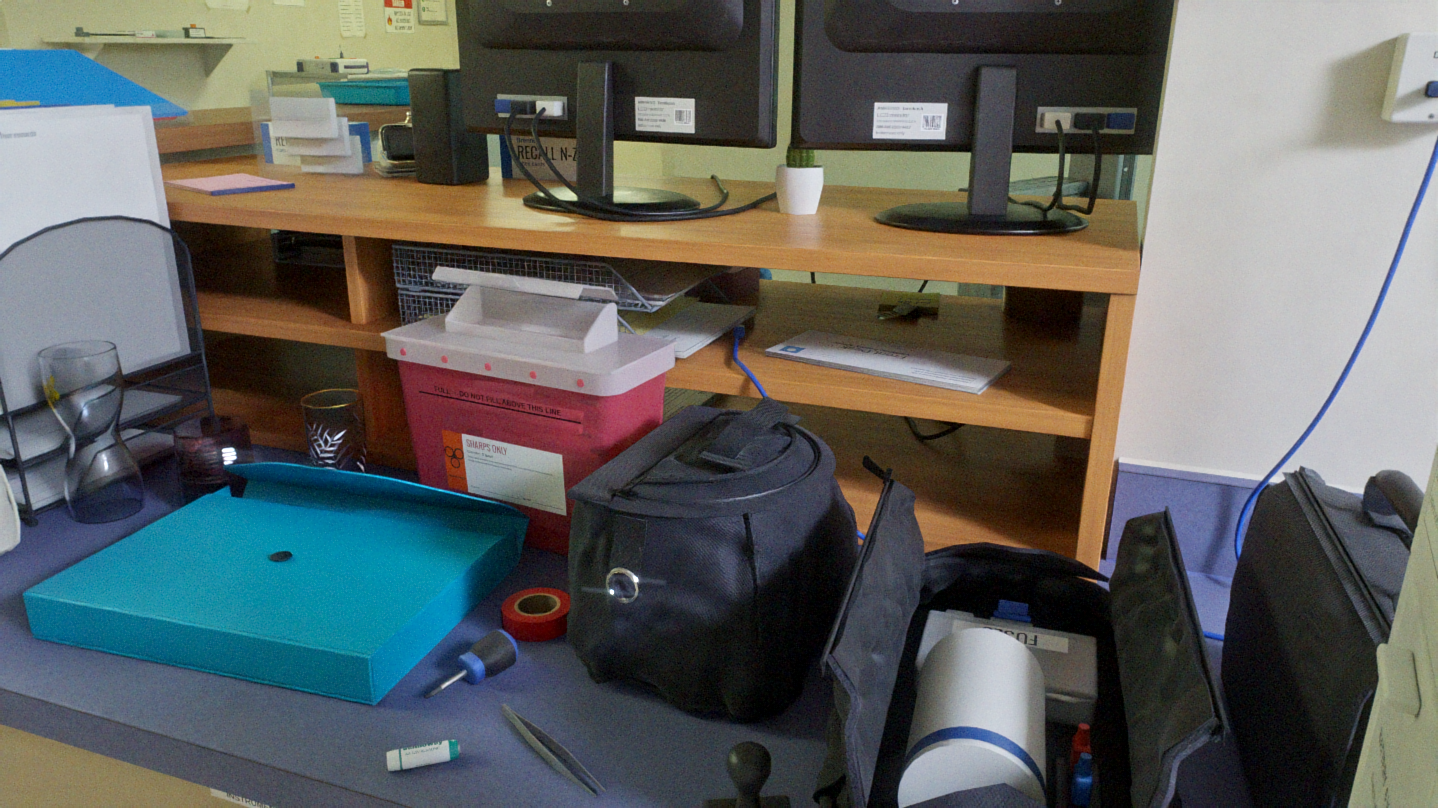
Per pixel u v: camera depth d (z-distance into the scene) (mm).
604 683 843
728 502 789
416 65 6710
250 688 842
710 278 1401
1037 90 1082
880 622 712
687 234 1064
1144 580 788
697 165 3874
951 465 1252
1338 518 720
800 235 1063
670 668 803
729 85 1126
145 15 4831
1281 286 955
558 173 1171
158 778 839
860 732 639
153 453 1269
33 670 865
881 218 1135
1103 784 730
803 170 1173
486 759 761
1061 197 1287
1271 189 934
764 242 1024
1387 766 324
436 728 795
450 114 1376
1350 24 877
